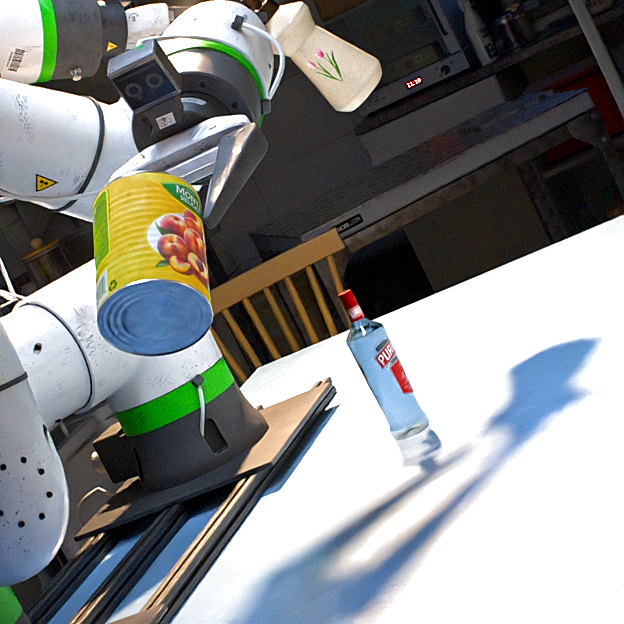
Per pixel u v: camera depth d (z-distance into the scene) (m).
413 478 1.464
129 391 1.742
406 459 1.533
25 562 1.079
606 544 1.099
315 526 1.465
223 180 1.149
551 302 1.863
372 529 1.379
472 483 1.369
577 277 1.921
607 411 1.379
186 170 1.231
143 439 1.760
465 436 1.513
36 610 1.559
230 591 1.398
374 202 4.268
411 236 5.511
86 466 3.704
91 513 3.647
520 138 4.346
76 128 1.384
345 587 1.270
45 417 1.656
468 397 1.640
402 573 1.239
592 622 0.990
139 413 1.748
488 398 1.601
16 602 1.277
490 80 5.292
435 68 5.465
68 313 1.676
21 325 1.662
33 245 3.988
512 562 1.152
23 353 1.637
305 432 1.817
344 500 1.501
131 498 1.795
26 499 1.072
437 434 1.565
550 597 1.059
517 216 5.399
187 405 1.741
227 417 1.760
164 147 1.247
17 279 4.981
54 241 3.976
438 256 5.507
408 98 5.568
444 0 5.480
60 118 1.379
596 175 5.845
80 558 1.669
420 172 4.326
